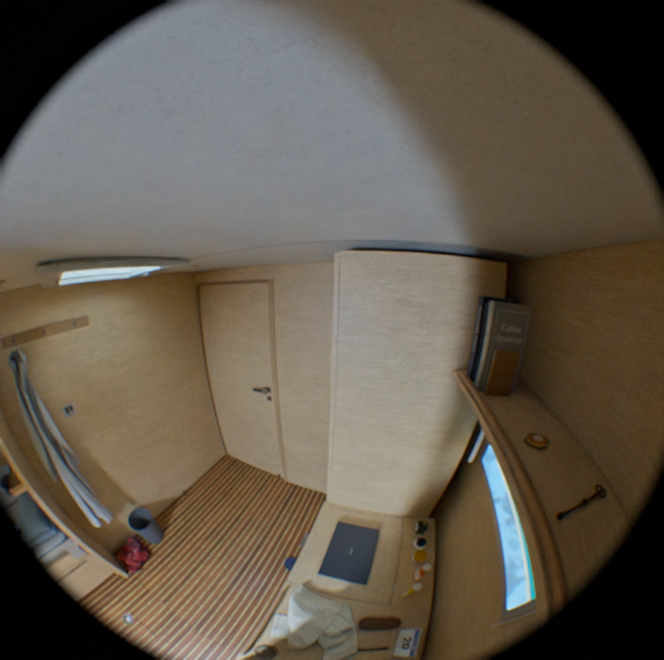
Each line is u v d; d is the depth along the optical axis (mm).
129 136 72
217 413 1875
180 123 85
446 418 624
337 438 783
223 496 1458
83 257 345
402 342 627
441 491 684
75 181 78
